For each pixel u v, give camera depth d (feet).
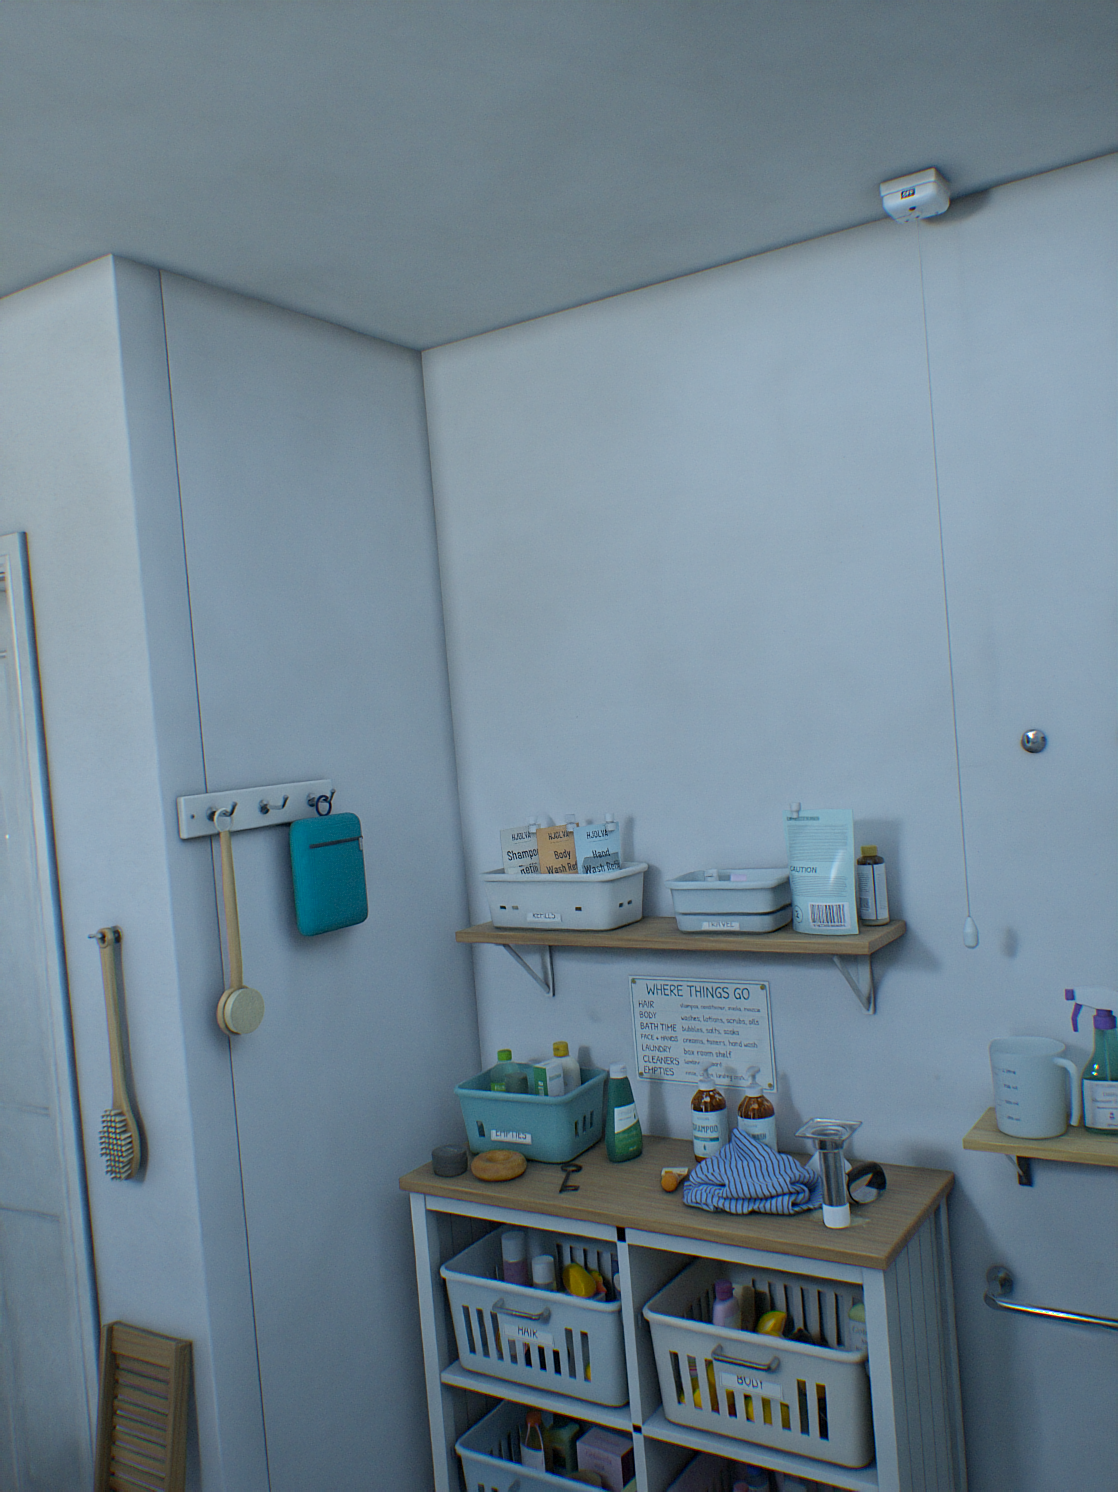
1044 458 6.812
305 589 7.865
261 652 7.525
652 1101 8.376
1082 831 6.837
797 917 7.247
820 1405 6.893
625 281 7.863
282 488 7.745
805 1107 7.800
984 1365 7.316
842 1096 7.667
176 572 7.020
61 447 7.087
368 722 8.288
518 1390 7.690
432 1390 8.006
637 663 8.215
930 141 6.214
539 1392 7.647
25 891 7.930
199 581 7.155
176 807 6.932
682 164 6.244
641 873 8.084
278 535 7.695
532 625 8.627
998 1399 7.286
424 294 7.798
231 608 7.345
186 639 7.054
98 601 7.008
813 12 4.958
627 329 8.091
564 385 8.366
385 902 8.333
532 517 8.568
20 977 7.983
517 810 8.795
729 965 8.010
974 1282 7.314
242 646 7.401
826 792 7.592
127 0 4.506
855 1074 7.614
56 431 7.101
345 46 4.925
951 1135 7.328
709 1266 7.856
